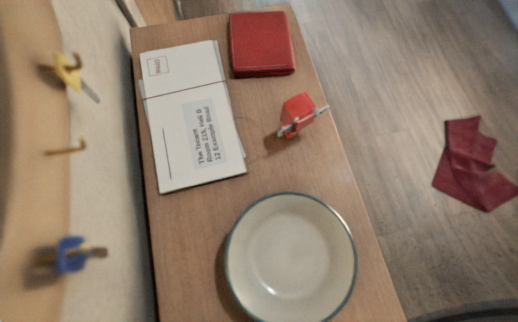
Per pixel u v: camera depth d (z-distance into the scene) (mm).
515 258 1161
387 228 1176
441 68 1468
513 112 1386
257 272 304
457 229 1186
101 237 245
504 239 1182
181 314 294
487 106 1396
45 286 165
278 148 362
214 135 354
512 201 1238
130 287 277
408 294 1092
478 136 1322
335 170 355
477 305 1093
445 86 1431
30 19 217
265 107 382
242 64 383
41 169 177
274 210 315
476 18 1575
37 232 165
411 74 1448
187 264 311
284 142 365
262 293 293
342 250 295
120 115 351
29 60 198
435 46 1515
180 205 332
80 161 239
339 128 1326
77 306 202
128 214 311
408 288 1100
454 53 1502
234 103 382
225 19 431
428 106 1386
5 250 150
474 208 1220
